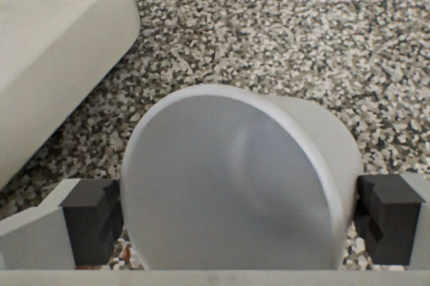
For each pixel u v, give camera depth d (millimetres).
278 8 253
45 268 84
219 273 50
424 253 81
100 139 206
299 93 219
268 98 87
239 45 237
